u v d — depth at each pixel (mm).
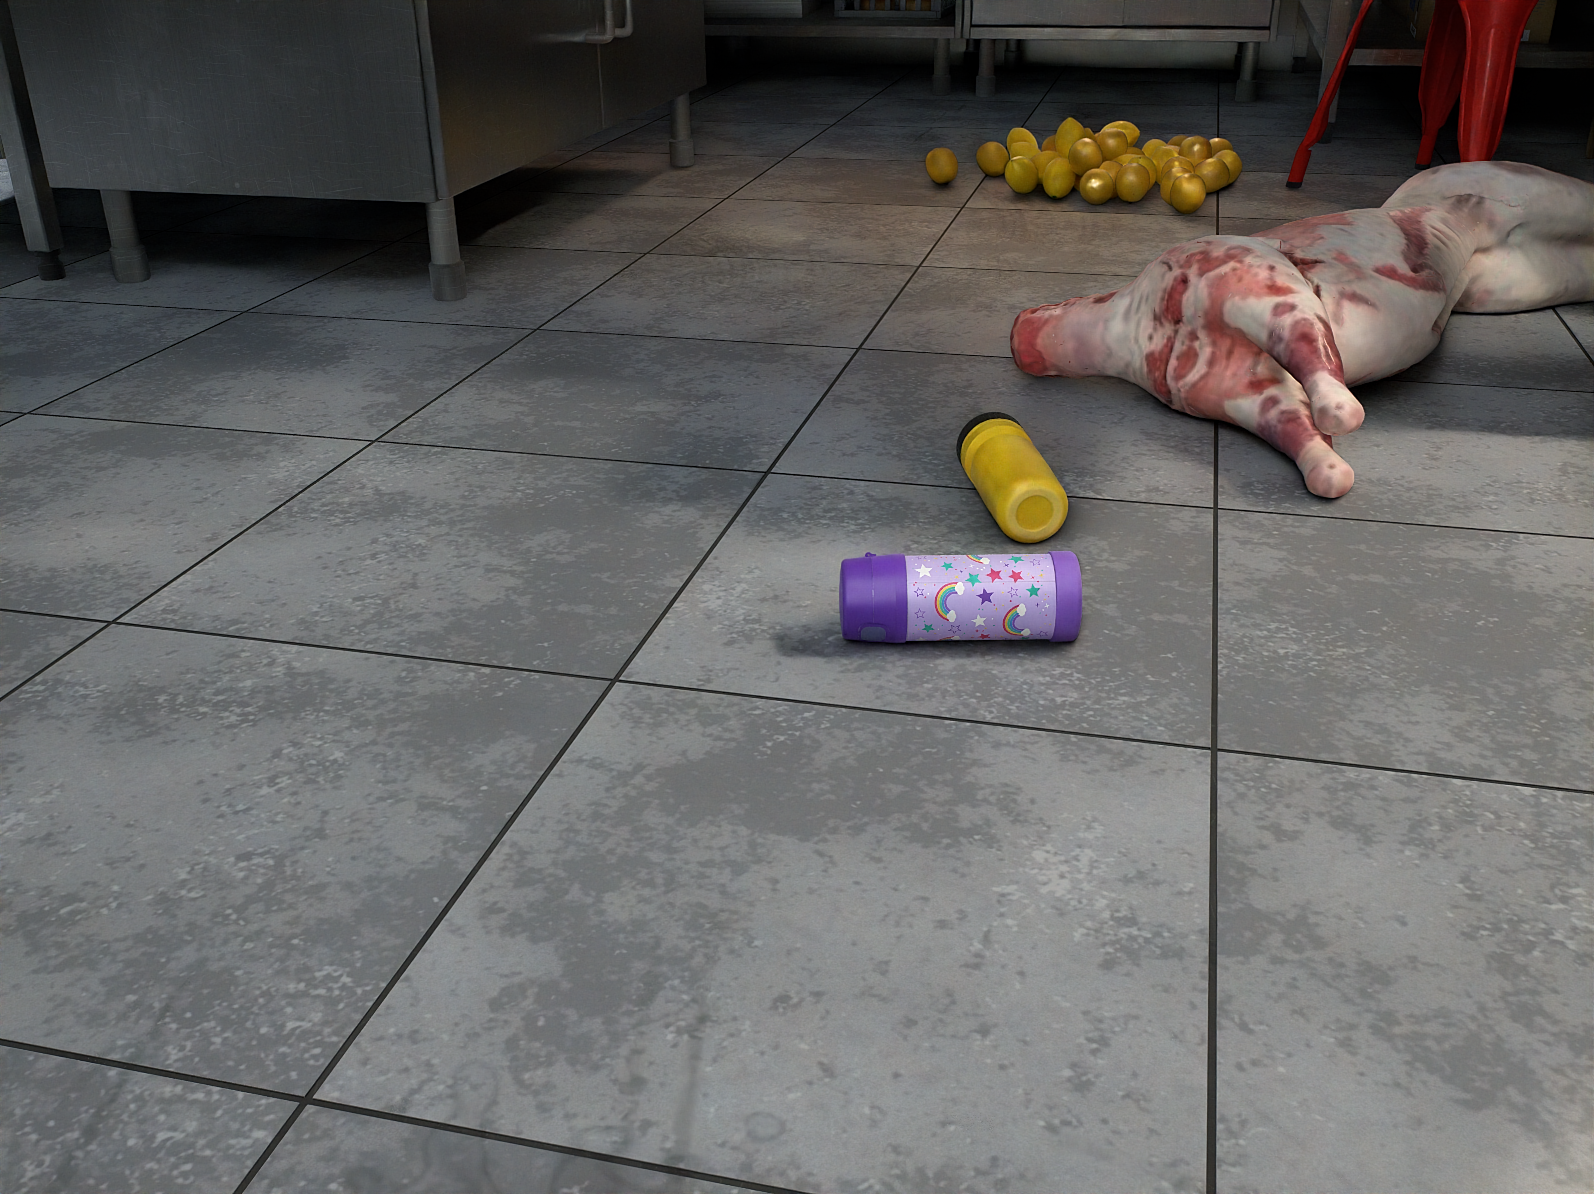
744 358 1927
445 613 1278
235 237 2606
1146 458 1586
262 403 1790
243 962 872
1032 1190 715
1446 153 3180
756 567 1353
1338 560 1350
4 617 1283
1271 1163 728
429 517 1468
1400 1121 751
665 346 1980
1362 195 2799
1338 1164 727
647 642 1225
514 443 1654
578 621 1261
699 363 1910
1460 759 1051
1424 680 1152
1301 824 983
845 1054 798
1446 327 2010
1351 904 907
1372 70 4390
